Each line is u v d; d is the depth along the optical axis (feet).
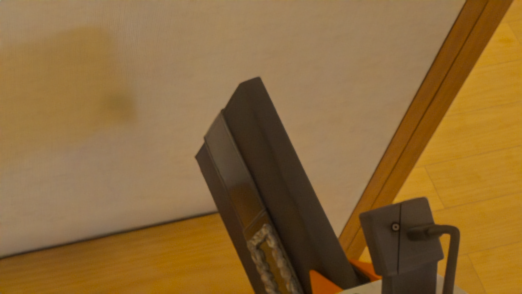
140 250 3.343
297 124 3.072
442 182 7.055
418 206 1.792
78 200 3.130
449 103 3.191
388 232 1.781
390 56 2.872
